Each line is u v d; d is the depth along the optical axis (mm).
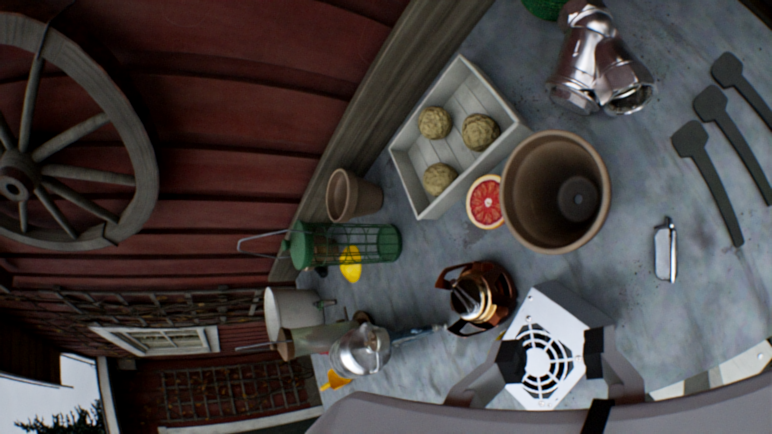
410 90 488
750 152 92
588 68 202
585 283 267
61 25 142
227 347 2440
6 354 635
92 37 195
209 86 384
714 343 126
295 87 460
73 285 719
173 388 2374
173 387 2379
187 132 463
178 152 475
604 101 199
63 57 171
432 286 491
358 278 714
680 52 139
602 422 52
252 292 1261
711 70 111
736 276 115
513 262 355
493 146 331
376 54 430
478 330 401
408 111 536
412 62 432
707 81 122
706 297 143
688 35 123
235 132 489
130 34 244
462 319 399
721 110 113
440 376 463
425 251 508
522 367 120
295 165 626
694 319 151
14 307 651
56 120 272
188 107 401
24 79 175
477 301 341
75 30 165
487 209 353
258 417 2703
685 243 168
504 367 114
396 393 573
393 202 591
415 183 503
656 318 190
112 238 516
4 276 408
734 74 88
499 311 370
